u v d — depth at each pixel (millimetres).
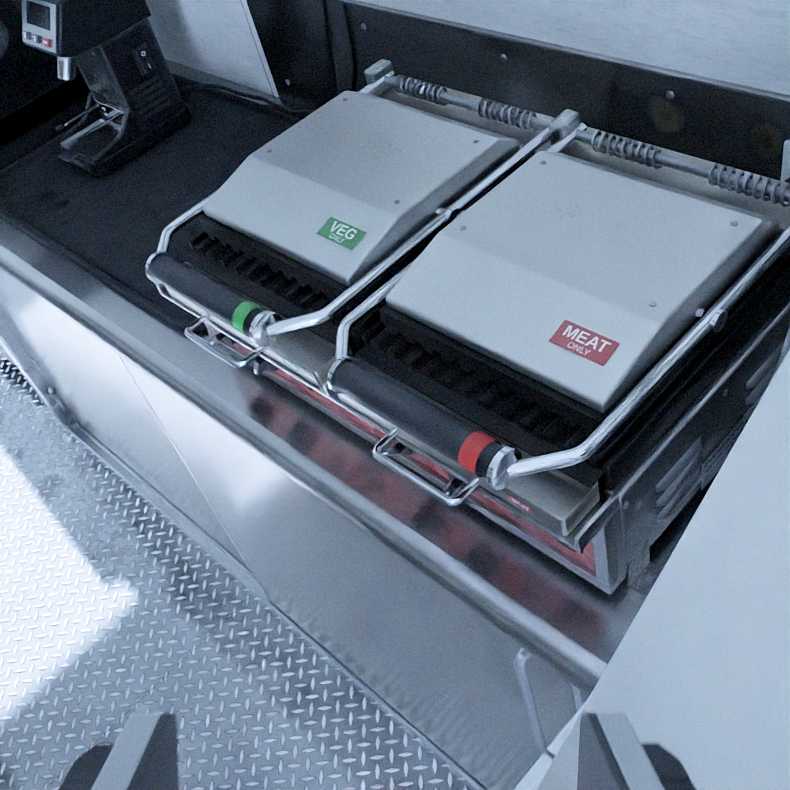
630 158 862
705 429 740
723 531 554
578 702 877
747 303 746
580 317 697
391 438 754
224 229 931
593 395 659
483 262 762
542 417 711
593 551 723
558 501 691
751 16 818
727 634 536
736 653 530
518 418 719
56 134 1564
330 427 955
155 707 1794
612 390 656
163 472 1915
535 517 681
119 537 2114
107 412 1929
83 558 2094
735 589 541
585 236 754
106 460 2254
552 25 986
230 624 1888
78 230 1323
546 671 908
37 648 1950
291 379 972
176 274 871
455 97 996
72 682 1873
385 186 867
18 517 2227
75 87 1681
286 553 1440
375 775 1611
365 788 1599
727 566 547
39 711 1843
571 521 663
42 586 2063
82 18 1290
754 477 555
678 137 958
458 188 871
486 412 730
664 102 942
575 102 1029
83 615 1984
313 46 1320
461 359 744
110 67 1348
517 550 805
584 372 671
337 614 1465
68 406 2296
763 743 509
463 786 1566
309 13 1275
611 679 562
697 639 543
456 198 875
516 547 807
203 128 1455
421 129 926
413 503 864
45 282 1260
